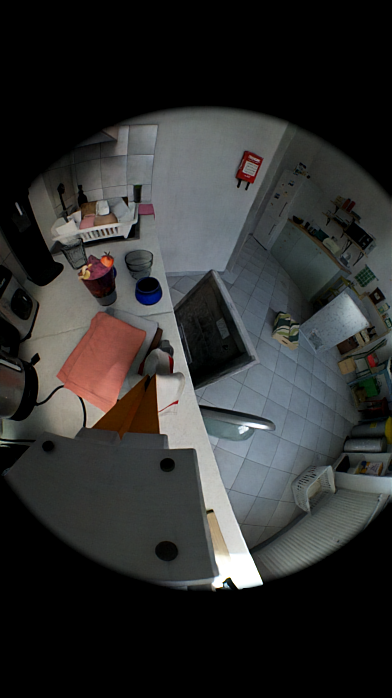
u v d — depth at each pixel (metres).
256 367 1.437
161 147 0.460
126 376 0.285
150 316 0.380
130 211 0.554
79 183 0.461
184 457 0.052
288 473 1.023
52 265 0.358
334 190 1.218
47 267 0.349
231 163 0.665
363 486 0.591
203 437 0.286
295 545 0.433
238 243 1.615
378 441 0.814
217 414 0.485
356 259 1.507
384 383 1.384
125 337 0.303
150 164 0.562
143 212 0.686
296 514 0.813
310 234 1.818
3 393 0.118
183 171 0.684
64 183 0.347
